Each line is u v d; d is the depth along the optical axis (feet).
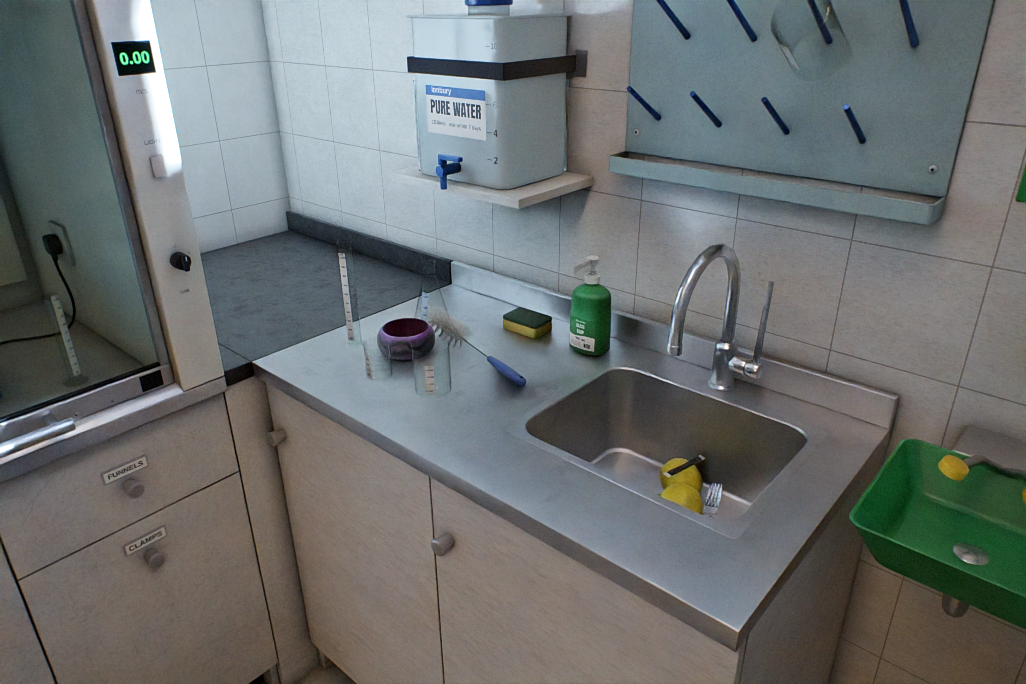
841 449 3.845
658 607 3.010
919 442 3.676
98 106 3.771
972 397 3.751
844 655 4.788
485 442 3.941
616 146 4.679
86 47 3.655
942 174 3.493
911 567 3.066
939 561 2.912
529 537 3.549
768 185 3.882
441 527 4.057
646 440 4.766
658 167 4.286
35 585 4.183
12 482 3.937
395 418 4.174
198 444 4.728
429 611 4.467
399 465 4.141
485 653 4.186
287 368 4.747
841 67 3.634
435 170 4.872
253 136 7.009
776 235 4.164
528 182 4.665
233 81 6.715
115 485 4.380
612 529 3.293
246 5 6.613
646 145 4.507
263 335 5.211
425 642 4.636
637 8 4.252
